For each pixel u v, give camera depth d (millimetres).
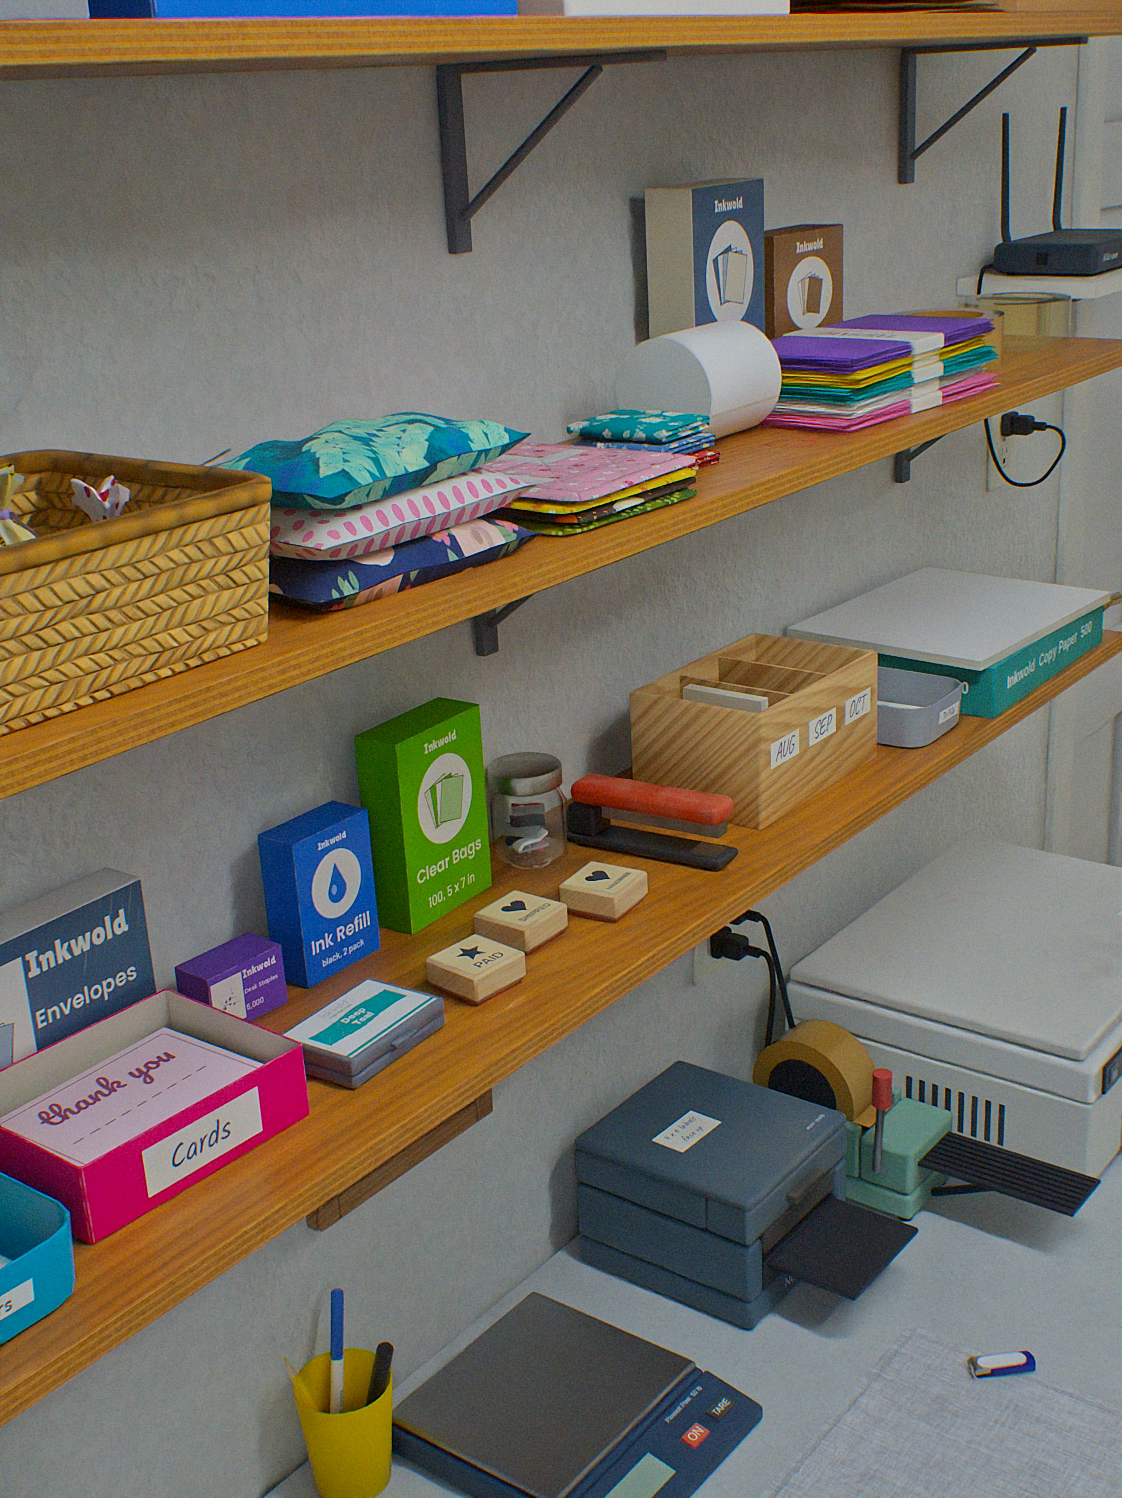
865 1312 1577
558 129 1419
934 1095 1783
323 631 990
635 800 1438
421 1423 1421
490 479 1105
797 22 1236
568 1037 1650
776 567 1803
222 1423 1366
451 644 1423
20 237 1051
